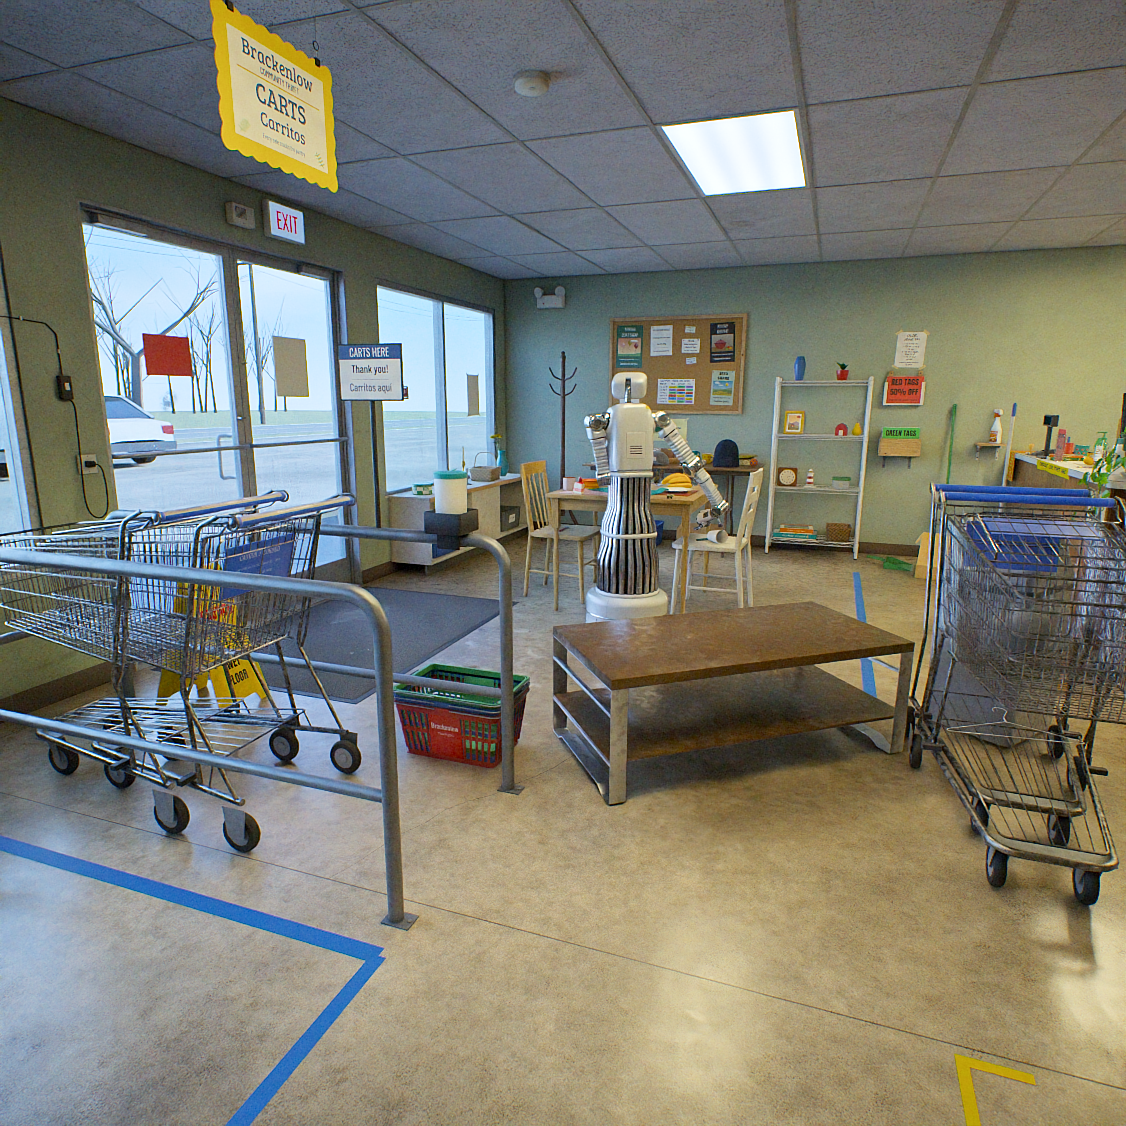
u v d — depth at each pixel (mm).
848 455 6396
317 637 4138
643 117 3038
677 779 2608
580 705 2835
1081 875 1947
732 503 6641
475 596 5031
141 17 2262
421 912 1926
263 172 3803
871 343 6161
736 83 2716
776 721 2699
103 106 2951
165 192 3571
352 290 4975
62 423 3185
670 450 6588
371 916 1911
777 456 6600
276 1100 1408
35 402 3071
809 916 1916
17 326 2981
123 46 2448
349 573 5307
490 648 3977
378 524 2499
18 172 2939
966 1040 1546
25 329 3011
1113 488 3792
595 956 1776
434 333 6181
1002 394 5913
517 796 2492
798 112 2982
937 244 5480
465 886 2030
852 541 6526
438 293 6022
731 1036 1553
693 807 2428
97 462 3350
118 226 3386
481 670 2916
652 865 2124
